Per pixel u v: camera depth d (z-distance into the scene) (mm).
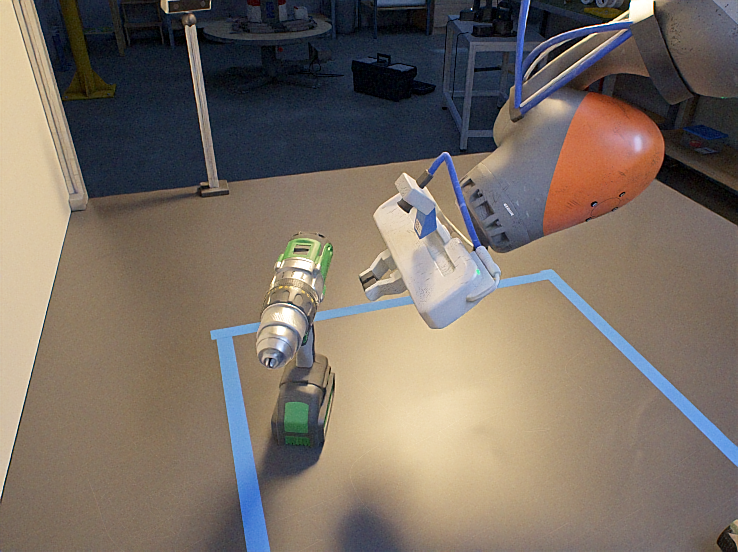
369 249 1124
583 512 647
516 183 602
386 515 643
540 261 1090
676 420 761
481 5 7123
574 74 573
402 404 783
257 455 711
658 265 1079
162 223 1209
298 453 714
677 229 1196
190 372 834
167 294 995
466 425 752
